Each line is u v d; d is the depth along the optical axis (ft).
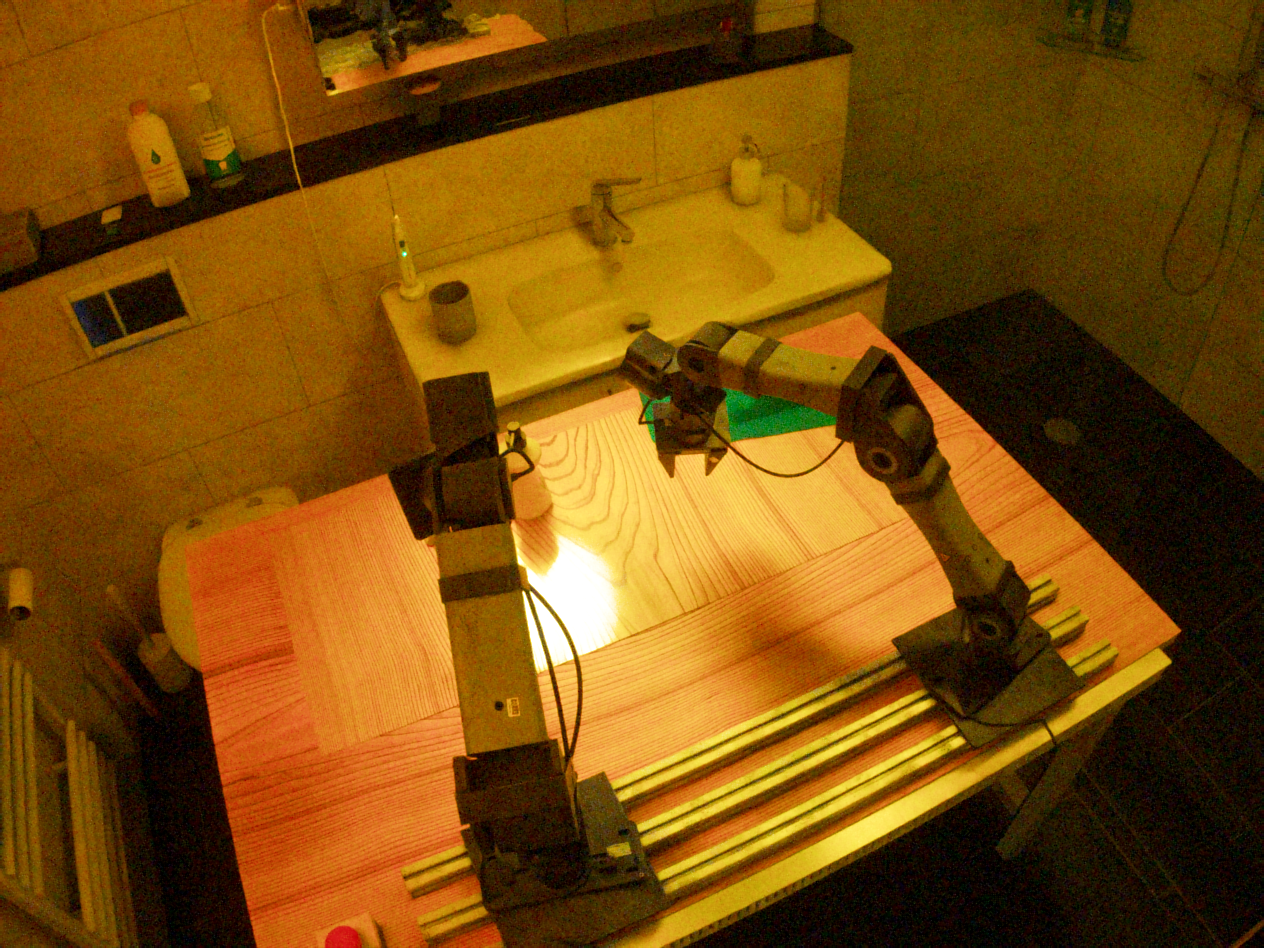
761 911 5.987
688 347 3.682
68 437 6.154
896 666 3.956
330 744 3.933
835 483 4.863
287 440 7.037
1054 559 4.421
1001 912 5.814
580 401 5.961
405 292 6.326
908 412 3.404
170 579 6.376
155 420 6.404
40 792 4.941
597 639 4.266
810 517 4.709
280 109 5.926
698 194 7.134
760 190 6.974
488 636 2.274
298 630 4.378
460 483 2.377
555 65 6.580
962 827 6.290
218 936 5.950
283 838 3.627
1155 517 8.130
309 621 4.414
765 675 4.085
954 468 4.897
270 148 6.068
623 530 4.722
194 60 5.456
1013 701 3.763
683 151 6.899
